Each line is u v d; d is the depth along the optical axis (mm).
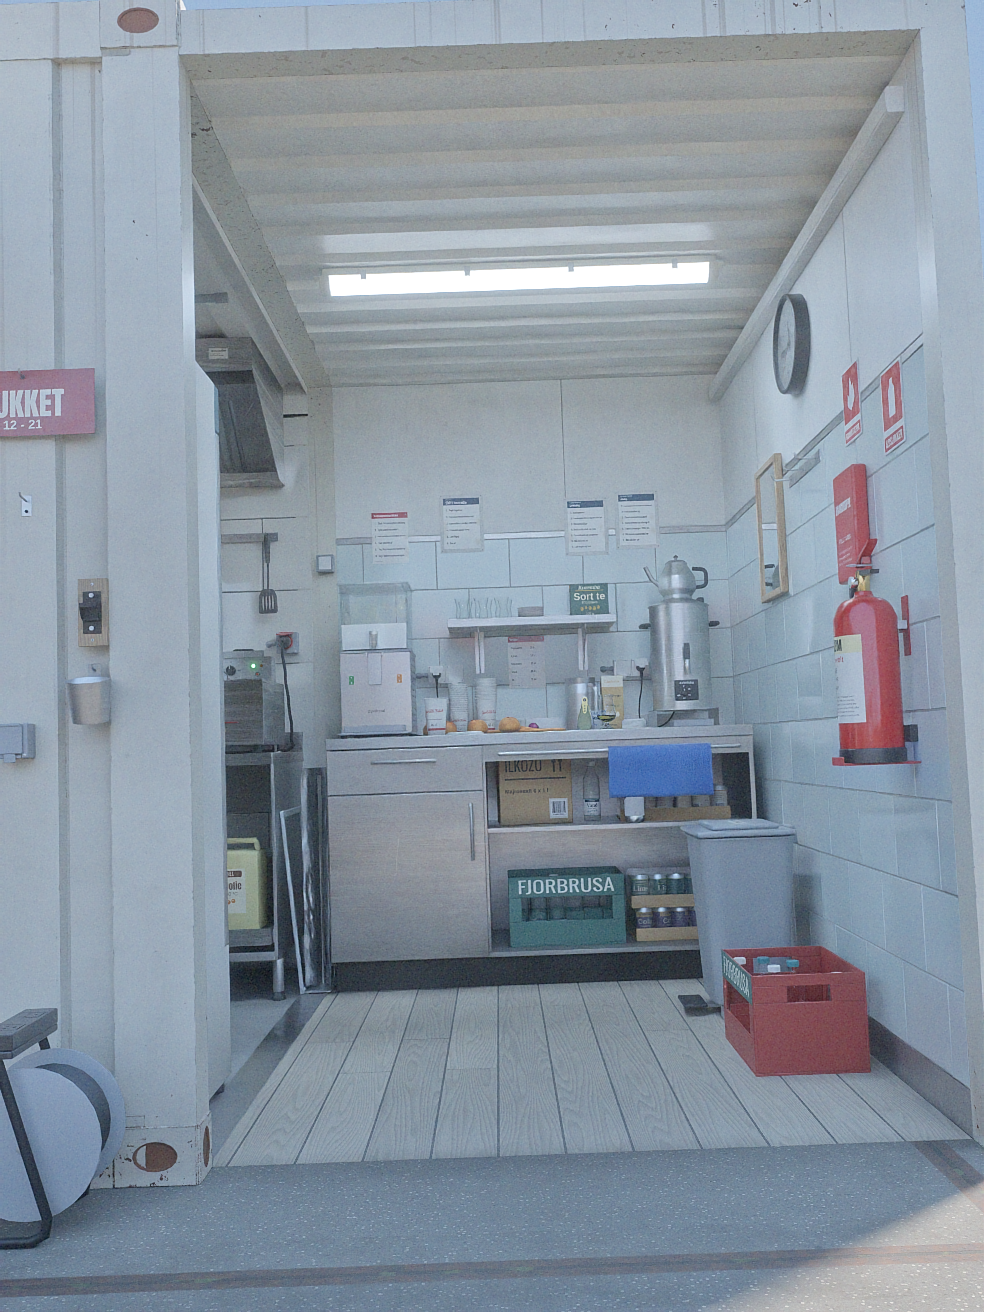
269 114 2963
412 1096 3049
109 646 2559
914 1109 2798
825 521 3556
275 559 5068
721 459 5099
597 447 5103
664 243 3810
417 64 2730
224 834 3248
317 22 2664
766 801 4478
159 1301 1953
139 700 2551
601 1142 2647
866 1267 1984
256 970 4908
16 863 2530
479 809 4398
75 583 2591
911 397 2801
